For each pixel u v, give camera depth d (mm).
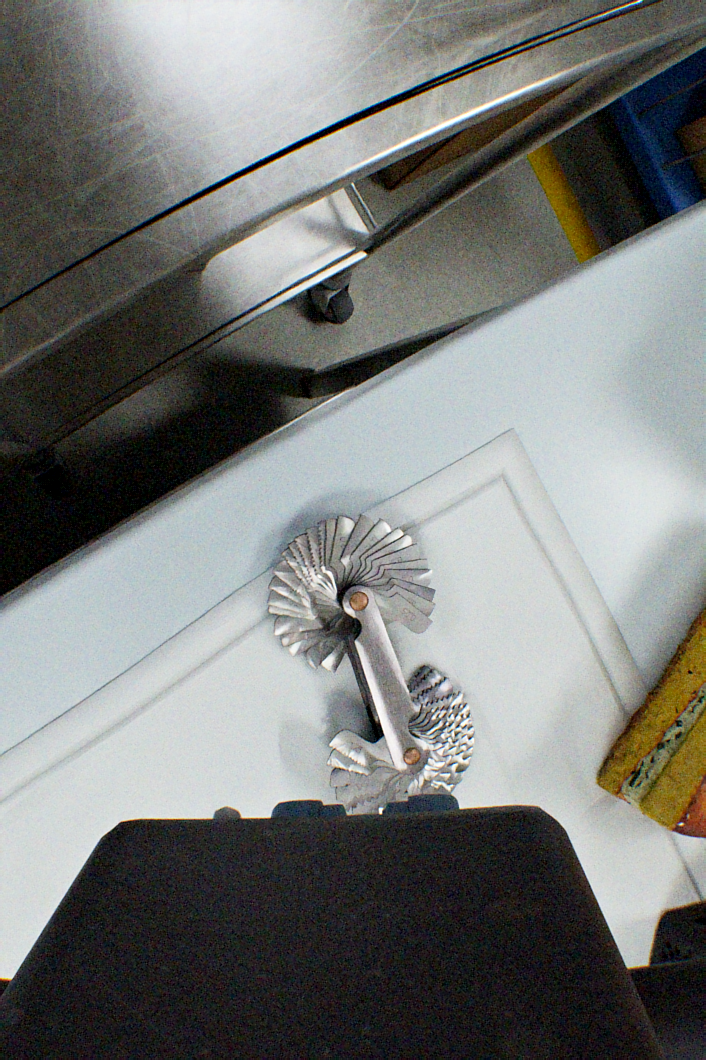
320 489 252
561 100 464
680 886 321
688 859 321
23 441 769
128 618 238
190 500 240
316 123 238
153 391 1053
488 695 278
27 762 231
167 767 245
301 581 246
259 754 254
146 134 222
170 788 246
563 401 276
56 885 237
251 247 819
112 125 219
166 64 221
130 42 217
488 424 268
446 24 247
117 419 1042
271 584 244
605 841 304
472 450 267
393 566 248
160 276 230
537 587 280
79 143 217
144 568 238
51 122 213
